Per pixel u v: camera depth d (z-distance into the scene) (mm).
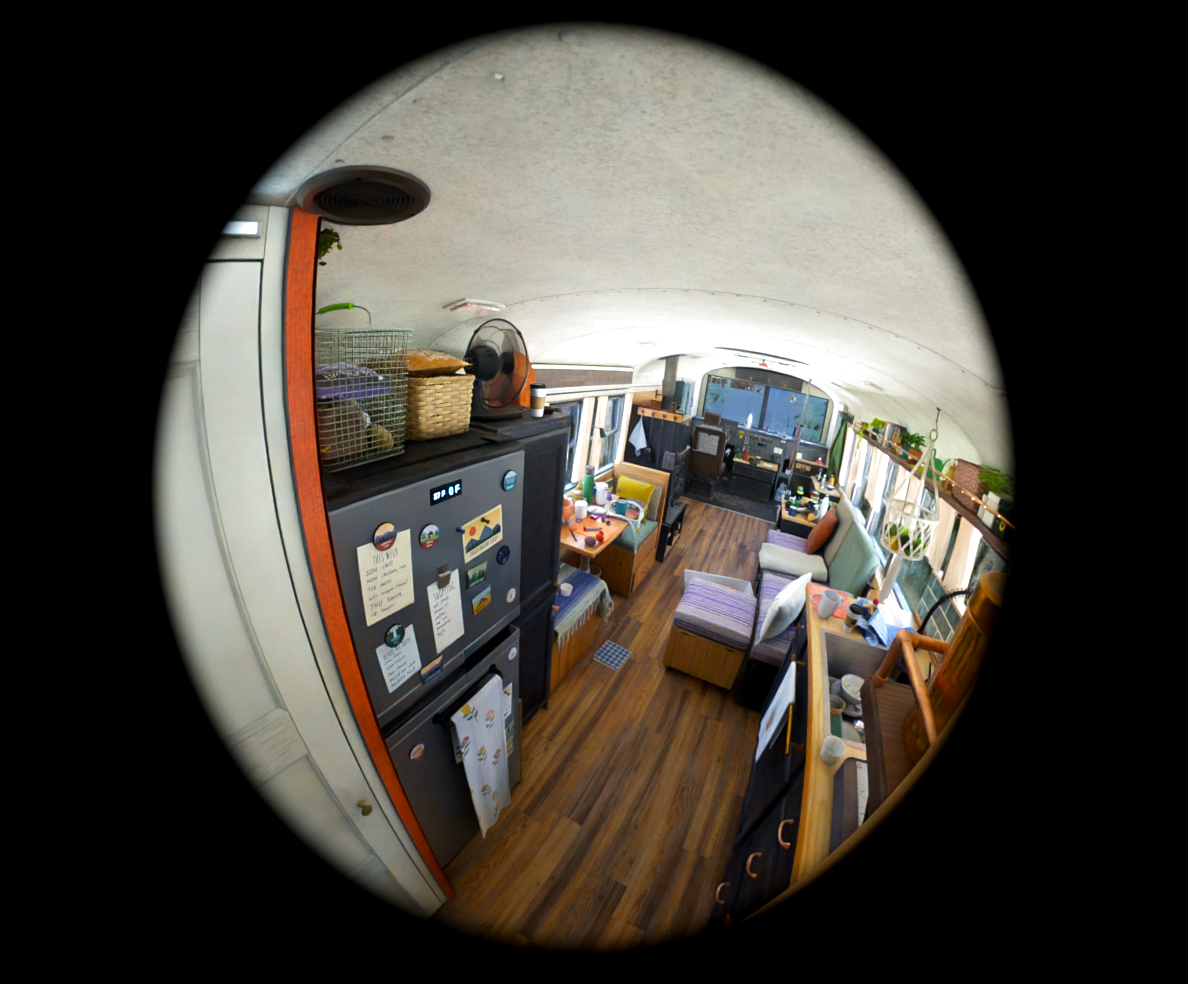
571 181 332
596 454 2995
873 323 614
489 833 1243
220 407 292
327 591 462
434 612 794
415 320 1033
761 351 2274
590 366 2576
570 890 1049
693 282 741
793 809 764
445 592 815
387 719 706
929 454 1166
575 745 1739
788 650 1704
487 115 210
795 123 164
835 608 1349
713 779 1566
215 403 285
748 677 1959
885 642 1199
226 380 291
